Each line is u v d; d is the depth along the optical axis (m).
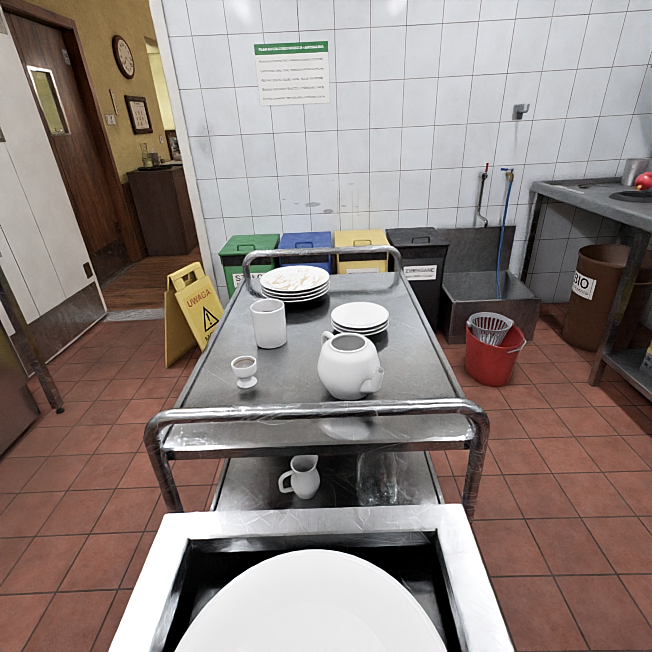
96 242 3.749
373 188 2.625
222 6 2.178
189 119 2.430
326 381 0.729
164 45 2.246
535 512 1.476
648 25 2.237
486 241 2.757
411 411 0.596
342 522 0.473
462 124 2.453
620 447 1.738
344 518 0.477
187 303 2.203
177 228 4.394
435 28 2.230
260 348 0.939
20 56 2.937
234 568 0.517
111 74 4.003
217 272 2.892
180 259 4.400
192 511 1.538
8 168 2.283
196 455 0.668
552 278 2.935
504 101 2.398
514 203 2.679
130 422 2.015
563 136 2.491
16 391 1.875
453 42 2.260
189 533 0.469
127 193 4.166
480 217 2.605
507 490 1.564
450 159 2.546
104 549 1.419
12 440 1.879
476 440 0.629
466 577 0.412
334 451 0.666
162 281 3.805
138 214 4.320
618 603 1.203
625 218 1.788
